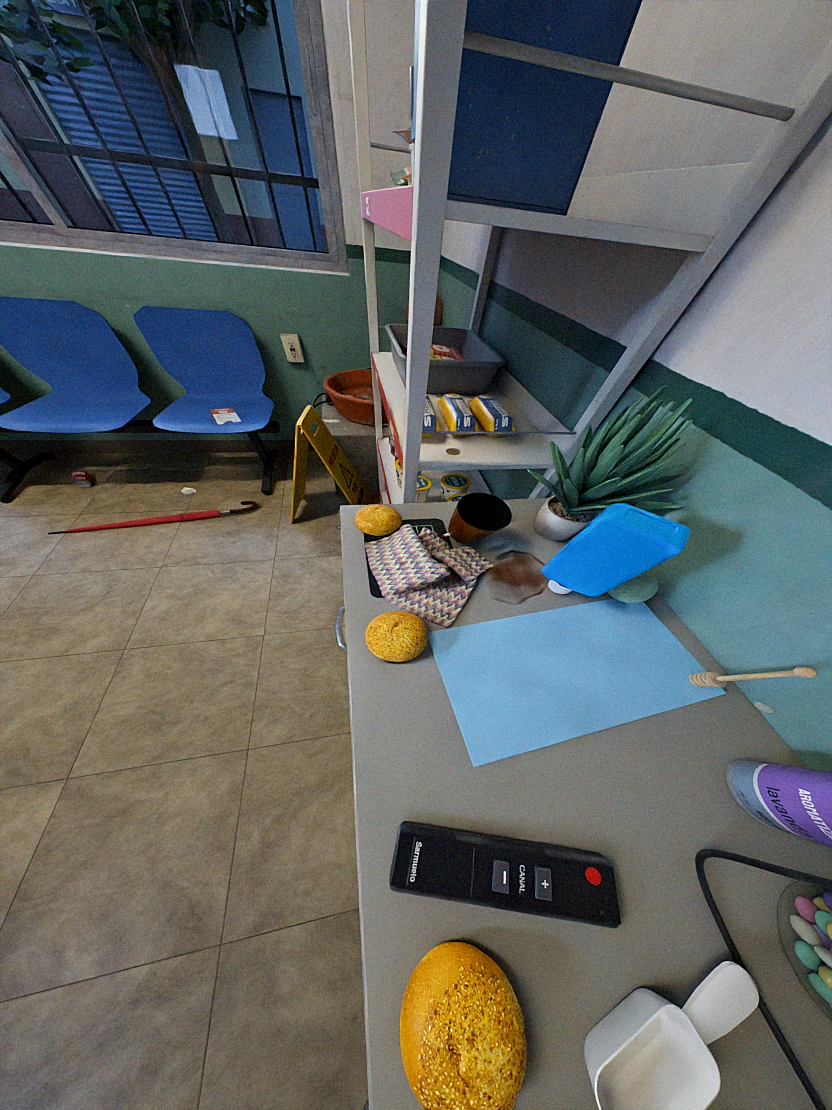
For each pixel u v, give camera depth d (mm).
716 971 192
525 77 220
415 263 273
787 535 287
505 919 213
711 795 272
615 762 282
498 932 209
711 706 325
